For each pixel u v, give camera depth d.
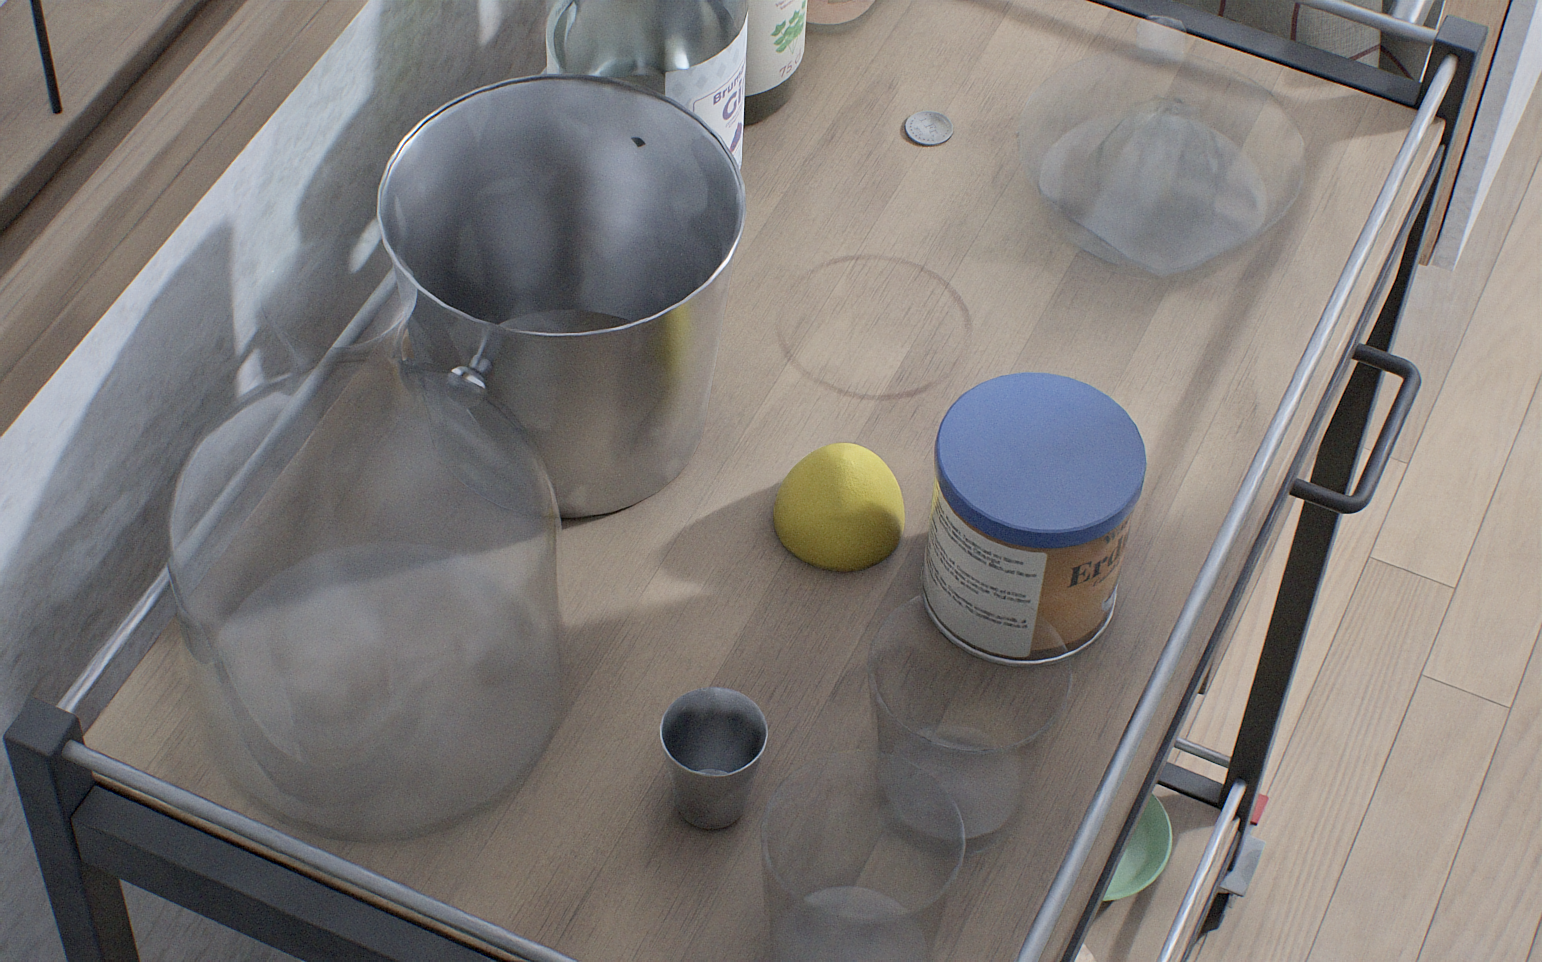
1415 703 2.205
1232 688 2.208
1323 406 1.346
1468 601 2.269
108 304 0.818
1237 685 2.210
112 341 1.198
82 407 1.195
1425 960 2.065
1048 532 1.156
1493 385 2.411
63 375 1.170
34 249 0.789
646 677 1.216
